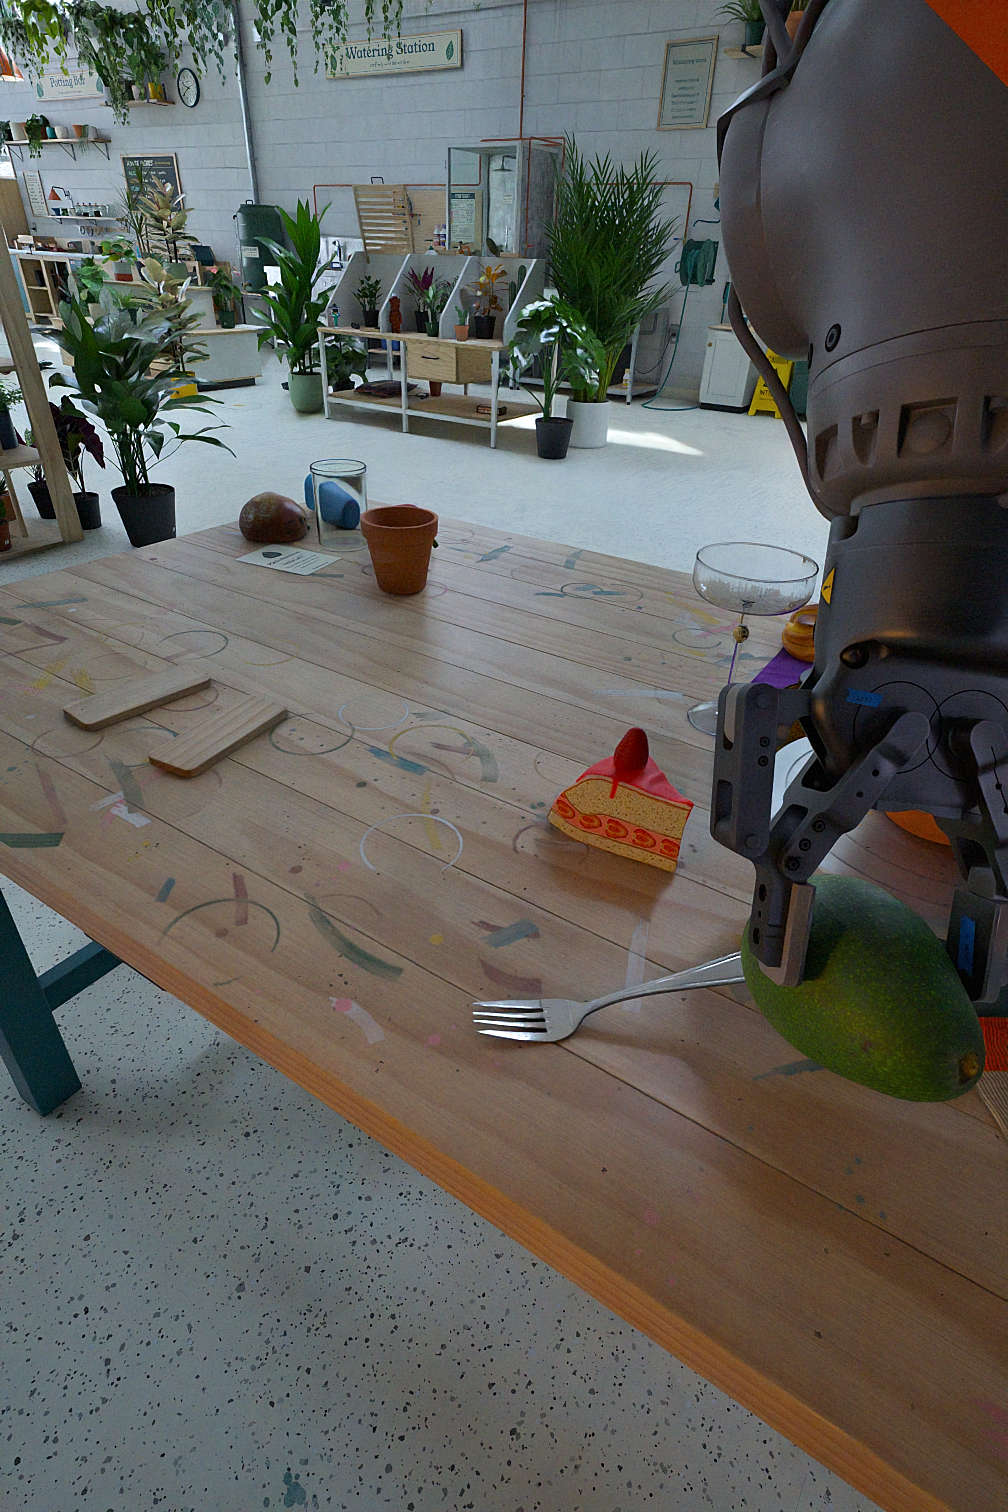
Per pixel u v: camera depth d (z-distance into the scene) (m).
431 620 0.967
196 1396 0.929
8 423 3.324
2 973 1.070
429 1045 0.451
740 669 0.879
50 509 3.711
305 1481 0.869
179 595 1.008
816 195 0.258
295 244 5.790
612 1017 0.471
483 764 0.699
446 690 0.815
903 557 0.249
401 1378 0.949
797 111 0.261
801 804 0.280
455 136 7.641
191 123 9.265
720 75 6.293
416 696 0.802
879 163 0.237
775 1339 0.335
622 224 4.714
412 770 0.687
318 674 0.836
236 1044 1.332
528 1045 0.453
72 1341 0.971
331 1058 0.442
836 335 0.259
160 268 5.937
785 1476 0.886
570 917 0.541
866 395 0.248
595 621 0.981
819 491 0.286
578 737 0.744
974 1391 0.322
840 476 0.266
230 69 8.679
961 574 0.241
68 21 9.660
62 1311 0.998
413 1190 1.136
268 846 0.595
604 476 4.838
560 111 7.039
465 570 1.122
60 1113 1.219
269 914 0.535
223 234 9.705
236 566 1.105
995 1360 0.331
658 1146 0.404
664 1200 0.381
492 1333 0.991
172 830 0.607
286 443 5.333
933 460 0.240
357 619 0.962
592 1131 0.410
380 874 0.572
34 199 11.292
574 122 7.014
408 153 7.972
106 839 0.596
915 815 0.440
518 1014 0.467
